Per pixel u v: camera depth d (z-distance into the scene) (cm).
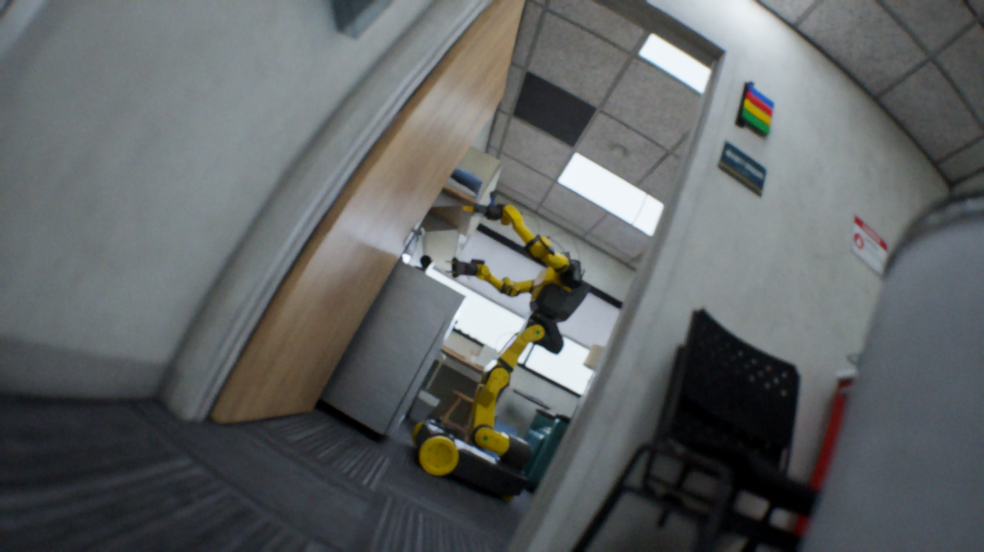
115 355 69.6
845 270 137.7
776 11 167.3
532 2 239.7
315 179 110.6
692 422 102.9
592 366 460.0
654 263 122.9
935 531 25.2
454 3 133.2
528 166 416.3
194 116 65.8
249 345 109.8
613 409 109.5
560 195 434.8
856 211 146.7
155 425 76.4
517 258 484.0
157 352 85.2
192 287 90.4
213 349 95.5
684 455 76.6
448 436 217.2
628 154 327.9
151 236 69.0
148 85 51.4
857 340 131.6
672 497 84.6
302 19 79.5
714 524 58.2
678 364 105.3
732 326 122.8
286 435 135.0
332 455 145.0
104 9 35.1
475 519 161.1
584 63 266.2
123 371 73.4
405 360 218.9
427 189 201.3
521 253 479.5
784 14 166.1
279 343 122.3
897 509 31.3
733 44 155.5
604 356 118.9
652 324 118.3
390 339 220.1
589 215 442.2
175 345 92.1
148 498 51.2
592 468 106.0
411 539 106.4
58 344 51.5
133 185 58.7
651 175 336.4
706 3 159.7
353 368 213.3
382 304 223.6
